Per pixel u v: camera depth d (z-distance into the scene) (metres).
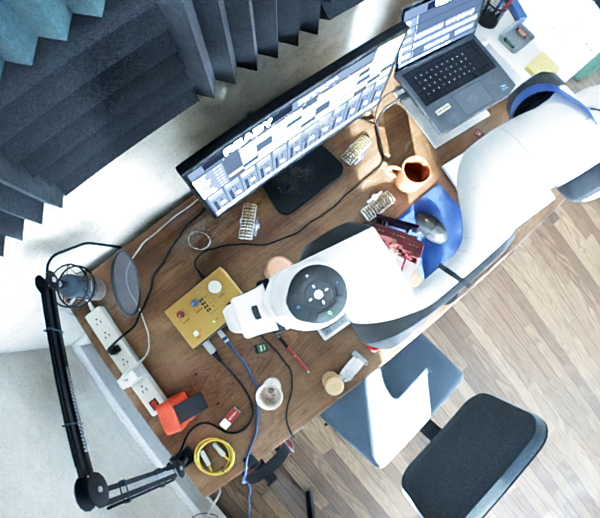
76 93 0.509
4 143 0.491
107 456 1.258
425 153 1.144
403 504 1.661
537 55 1.187
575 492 1.677
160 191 0.996
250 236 1.080
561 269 1.863
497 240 0.477
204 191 0.776
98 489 0.554
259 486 1.661
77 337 1.532
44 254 0.848
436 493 0.944
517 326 1.810
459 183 0.508
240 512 1.638
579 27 1.225
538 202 1.117
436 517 0.876
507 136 0.459
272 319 0.567
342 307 0.449
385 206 1.107
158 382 1.018
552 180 0.457
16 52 0.372
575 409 1.748
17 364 1.155
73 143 0.563
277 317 0.506
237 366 1.031
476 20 1.013
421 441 1.712
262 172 0.905
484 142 0.475
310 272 0.446
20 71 0.410
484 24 1.190
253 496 1.652
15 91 0.415
